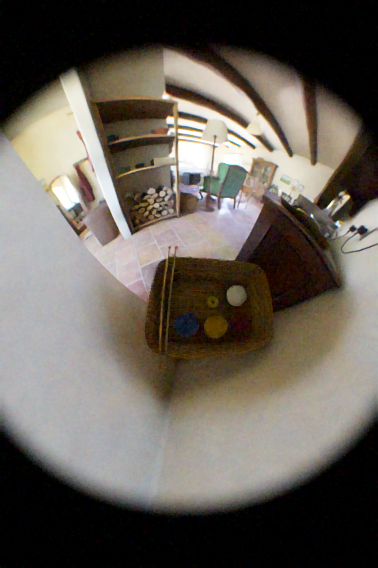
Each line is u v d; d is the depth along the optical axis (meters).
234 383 0.130
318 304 0.101
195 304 0.339
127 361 0.144
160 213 1.276
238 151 1.359
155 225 1.242
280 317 0.286
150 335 0.206
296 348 0.085
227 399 0.083
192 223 1.253
